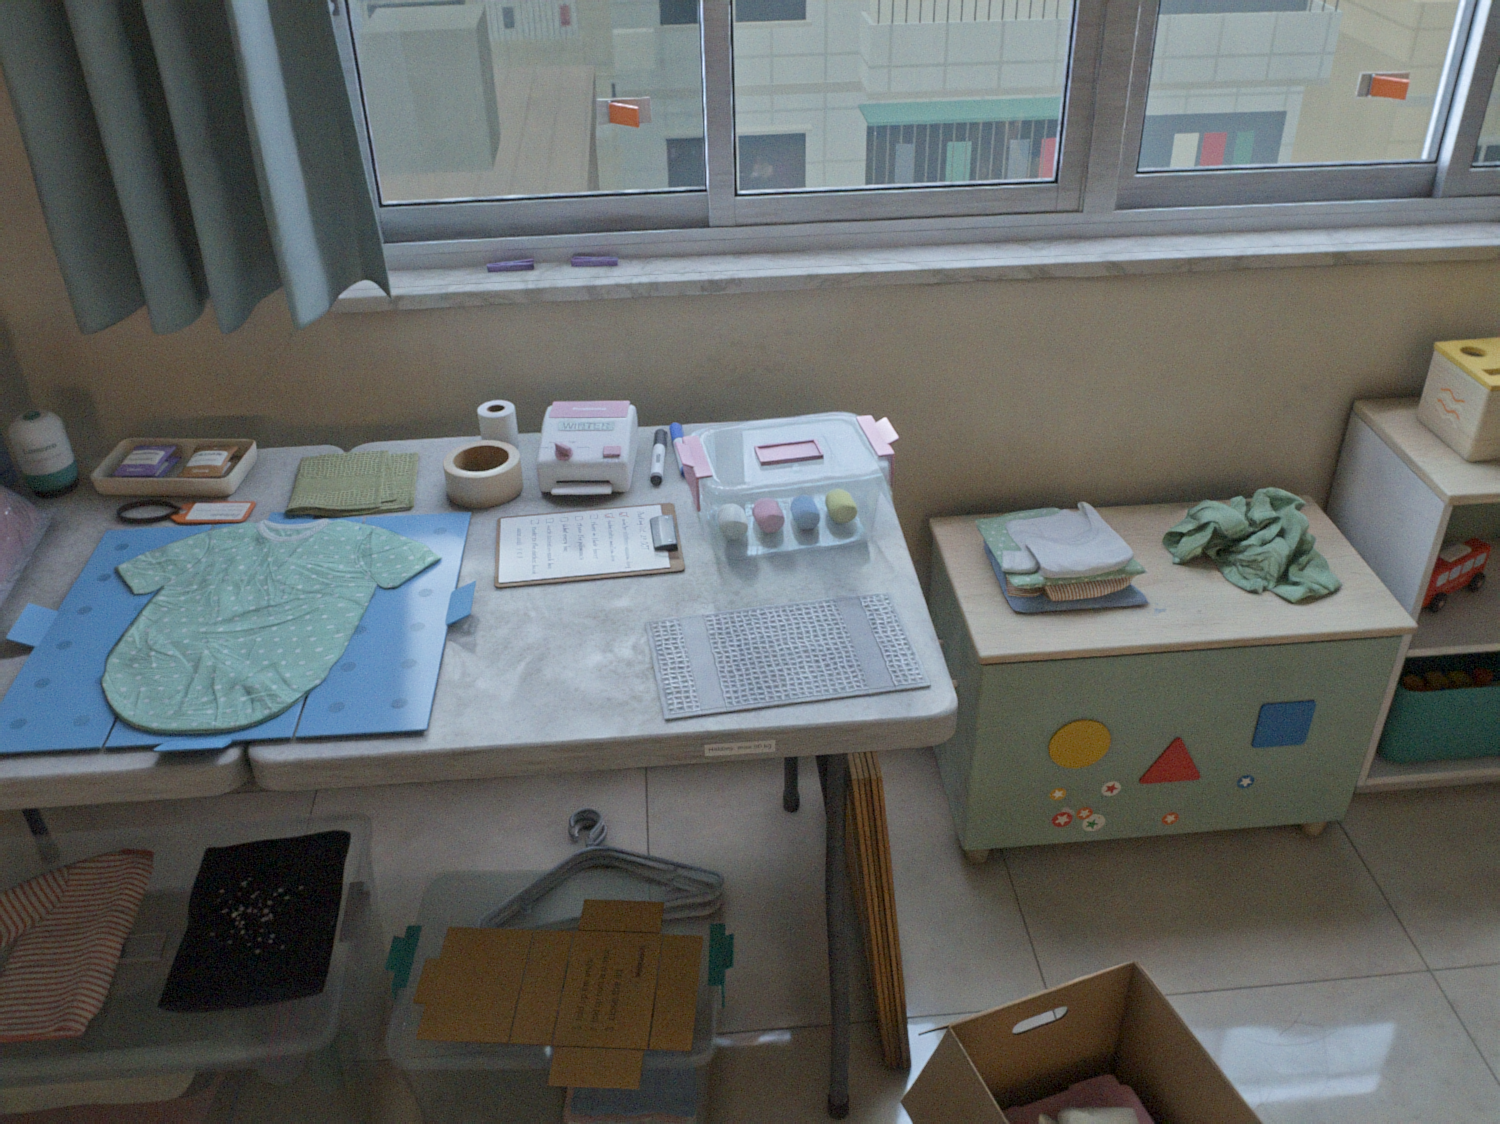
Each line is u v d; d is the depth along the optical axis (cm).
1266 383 224.0
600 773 245.6
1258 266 209.0
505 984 174.8
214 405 210.0
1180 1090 172.0
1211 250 209.1
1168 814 220.3
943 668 149.3
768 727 141.5
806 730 141.7
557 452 179.7
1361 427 223.9
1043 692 203.4
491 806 238.9
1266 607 205.1
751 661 150.4
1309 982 203.7
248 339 204.5
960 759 218.5
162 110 179.2
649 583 164.1
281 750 139.6
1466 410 206.1
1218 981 204.2
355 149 183.5
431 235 209.1
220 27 175.6
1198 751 213.1
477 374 211.0
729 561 167.8
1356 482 226.7
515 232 210.0
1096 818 219.4
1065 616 204.0
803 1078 191.5
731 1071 192.7
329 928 172.0
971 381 219.2
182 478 181.3
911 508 231.8
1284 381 224.1
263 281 192.3
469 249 206.9
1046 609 204.3
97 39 161.8
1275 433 229.7
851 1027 198.7
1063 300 212.5
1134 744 211.0
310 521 176.2
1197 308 215.3
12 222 191.4
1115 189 210.3
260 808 239.3
